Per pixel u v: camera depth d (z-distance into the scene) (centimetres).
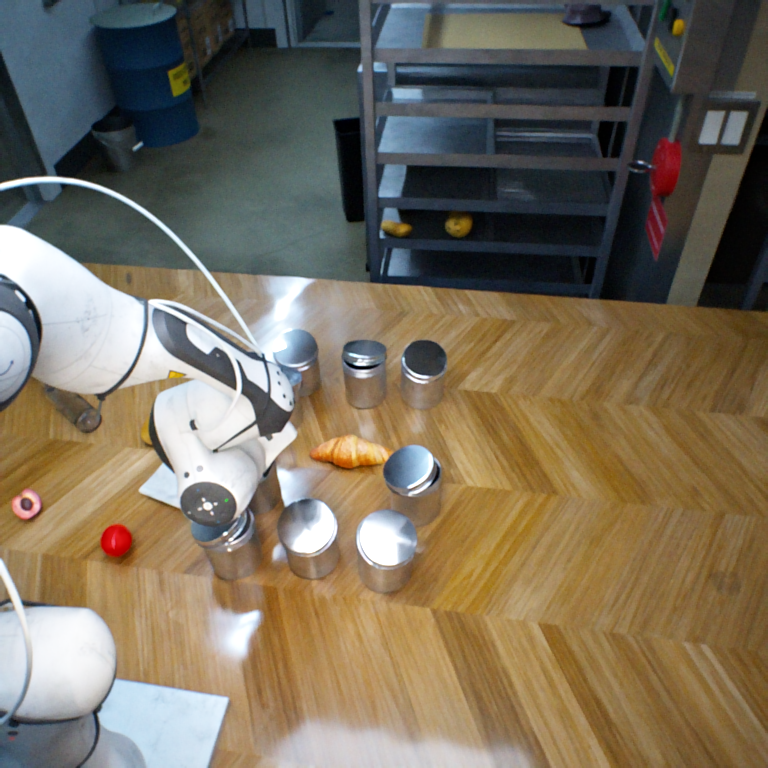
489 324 151.8
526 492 117.7
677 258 162.4
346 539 111.8
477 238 194.8
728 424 127.8
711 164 145.7
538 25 173.9
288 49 554.8
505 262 230.5
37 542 113.1
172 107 412.6
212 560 104.3
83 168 405.3
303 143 420.8
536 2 145.7
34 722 57.0
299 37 565.5
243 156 410.0
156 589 106.1
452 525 113.2
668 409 131.1
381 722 90.6
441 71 207.7
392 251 237.5
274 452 94.4
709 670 94.2
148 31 380.7
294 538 100.0
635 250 175.7
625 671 94.6
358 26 595.2
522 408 132.5
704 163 145.8
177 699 92.0
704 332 147.6
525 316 153.5
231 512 82.0
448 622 100.7
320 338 150.0
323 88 488.1
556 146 208.5
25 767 63.3
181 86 411.8
